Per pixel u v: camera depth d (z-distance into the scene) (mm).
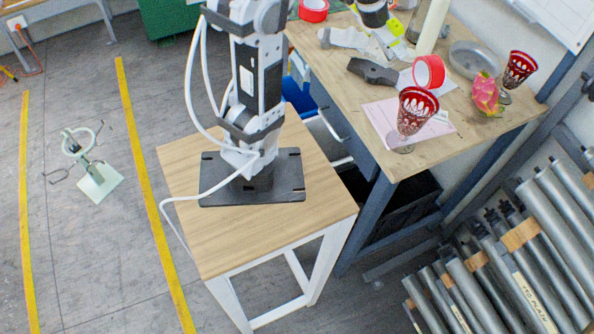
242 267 634
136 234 1582
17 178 1684
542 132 955
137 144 1866
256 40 409
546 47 891
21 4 1788
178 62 2253
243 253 620
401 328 1430
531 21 832
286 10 397
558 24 781
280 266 1556
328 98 956
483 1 1038
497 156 1141
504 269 915
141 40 2372
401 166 774
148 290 1444
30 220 1560
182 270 1509
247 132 548
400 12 1130
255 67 465
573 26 742
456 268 909
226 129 560
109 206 1649
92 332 1312
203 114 2014
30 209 1593
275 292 1489
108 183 1713
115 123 1938
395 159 783
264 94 494
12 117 1919
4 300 1322
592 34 712
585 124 853
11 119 1910
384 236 1539
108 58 2252
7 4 1806
